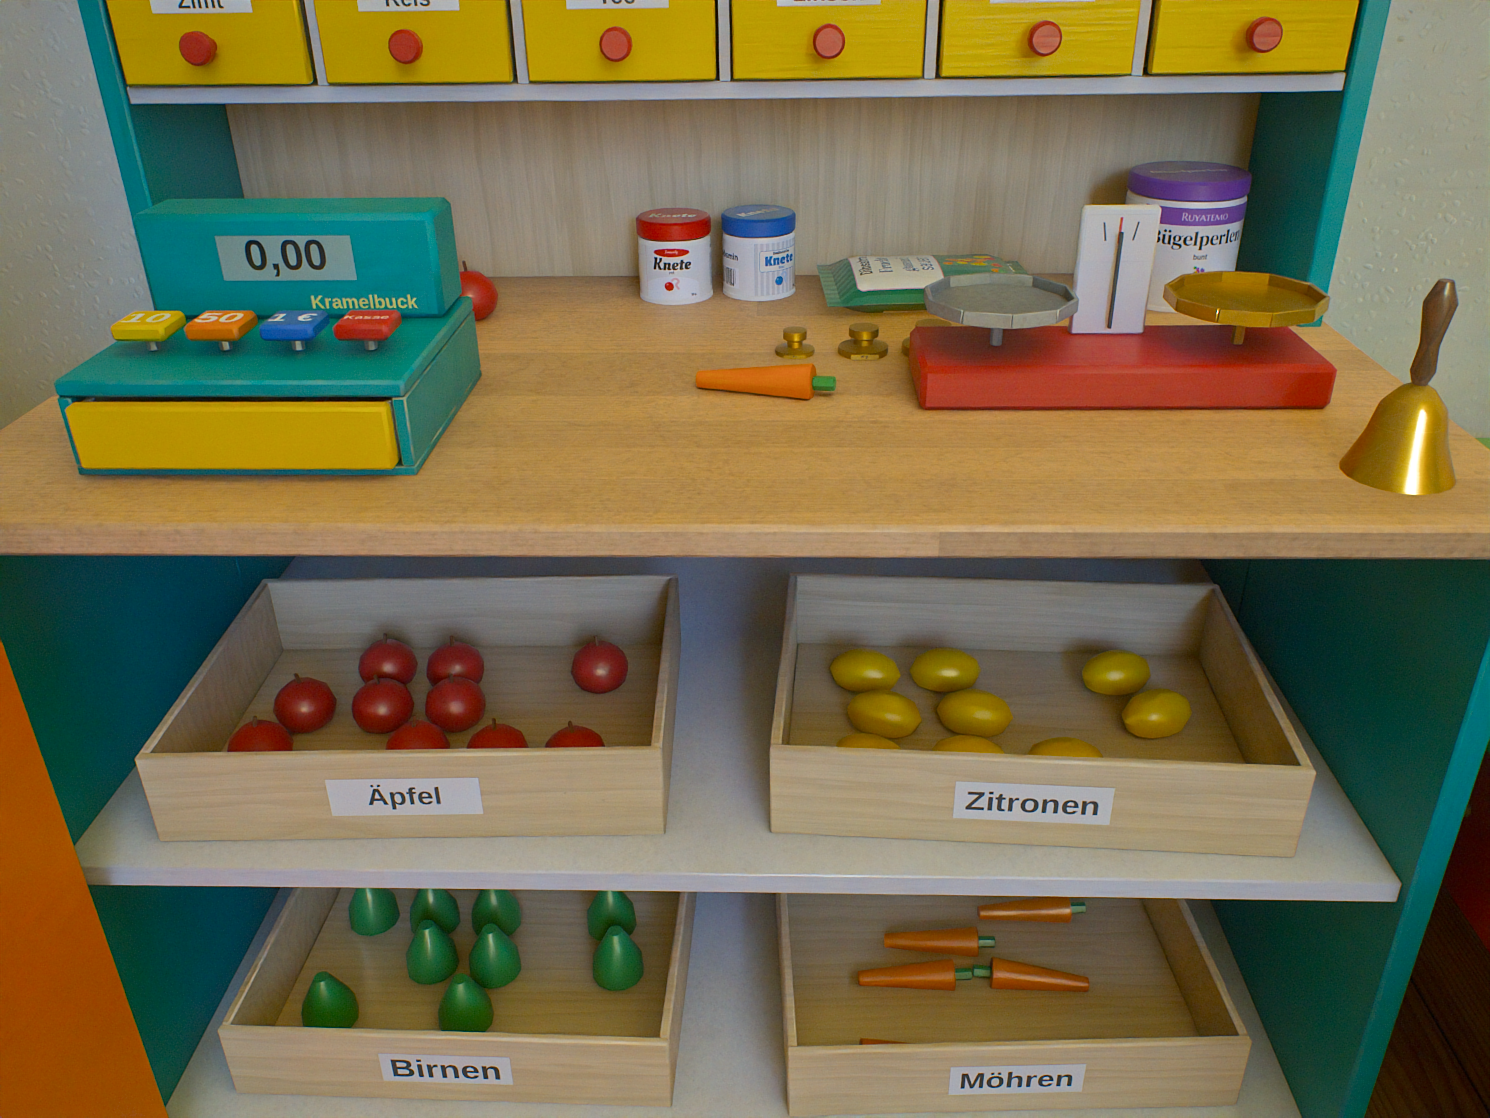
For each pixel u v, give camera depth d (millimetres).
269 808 808
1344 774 851
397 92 878
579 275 1095
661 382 845
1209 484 684
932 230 1066
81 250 1134
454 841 818
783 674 863
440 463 726
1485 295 1109
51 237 1129
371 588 998
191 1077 966
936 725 915
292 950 1037
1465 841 830
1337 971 861
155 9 847
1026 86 862
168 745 822
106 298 1155
